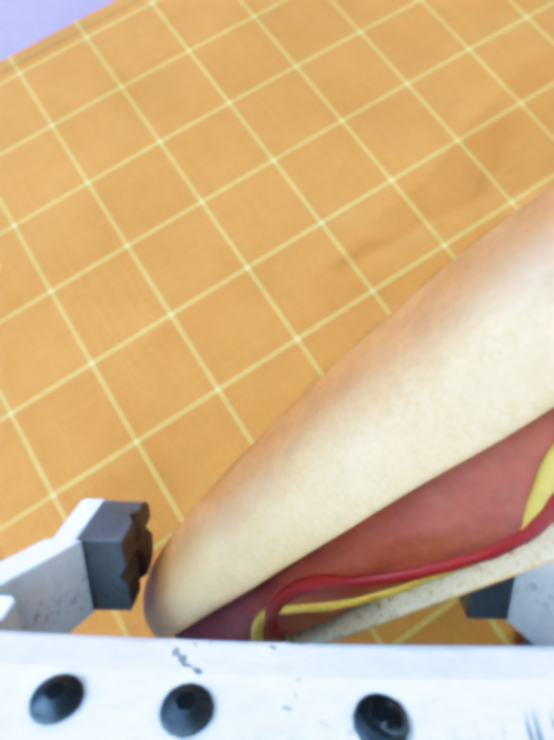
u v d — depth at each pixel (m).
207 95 0.246
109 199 0.233
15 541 0.197
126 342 0.216
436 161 0.233
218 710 0.052
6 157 0.240
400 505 0.066
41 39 0.257
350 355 0.065
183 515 0.198
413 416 0.052
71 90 0.249
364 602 0.080
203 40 0.254
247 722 0.050
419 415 0.051
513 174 0.231
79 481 0.202
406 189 0.230
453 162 0.233
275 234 0.226
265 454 0.074
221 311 0.218
